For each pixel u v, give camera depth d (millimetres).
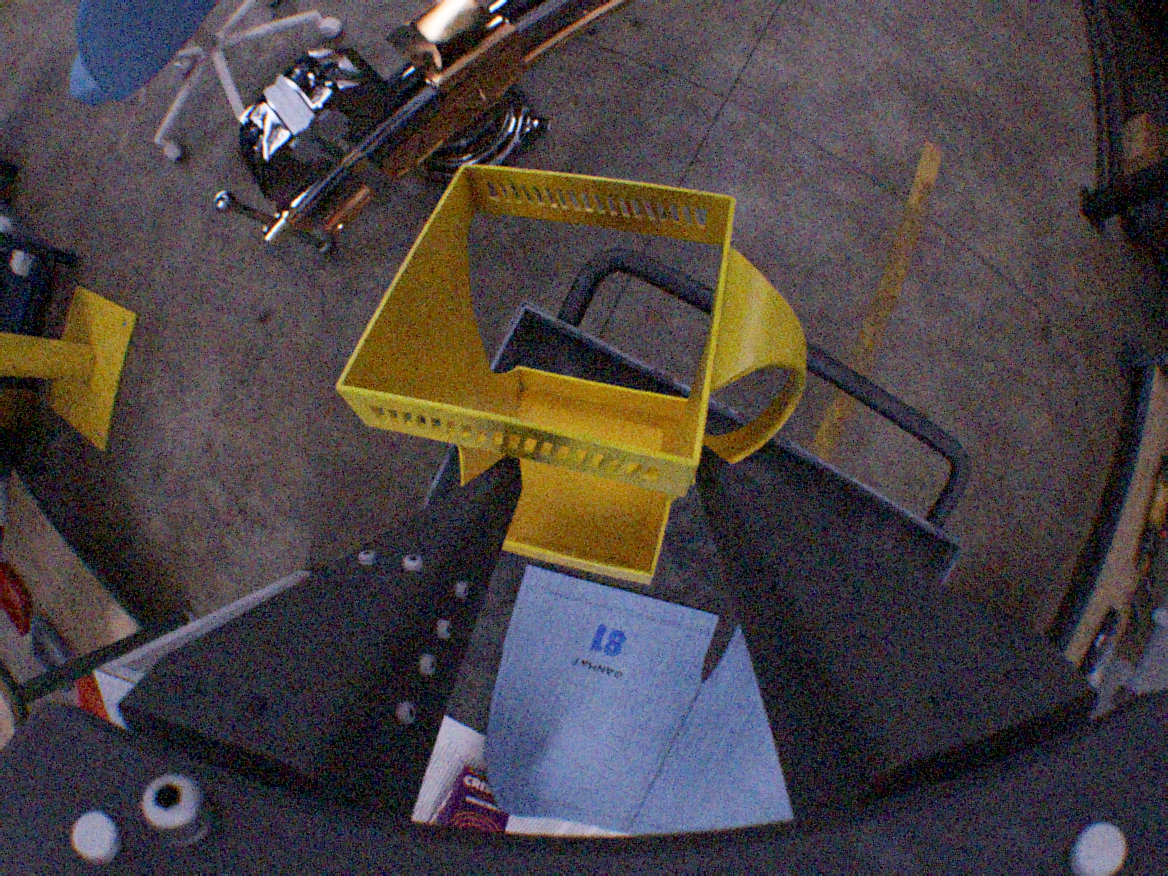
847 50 1298
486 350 1347
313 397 1364
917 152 1297
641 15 1320
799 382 156
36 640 1153
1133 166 1144
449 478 497
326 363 1362
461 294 207
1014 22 1259
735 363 140
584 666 491
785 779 62
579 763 493
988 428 1303
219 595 1385
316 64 794
